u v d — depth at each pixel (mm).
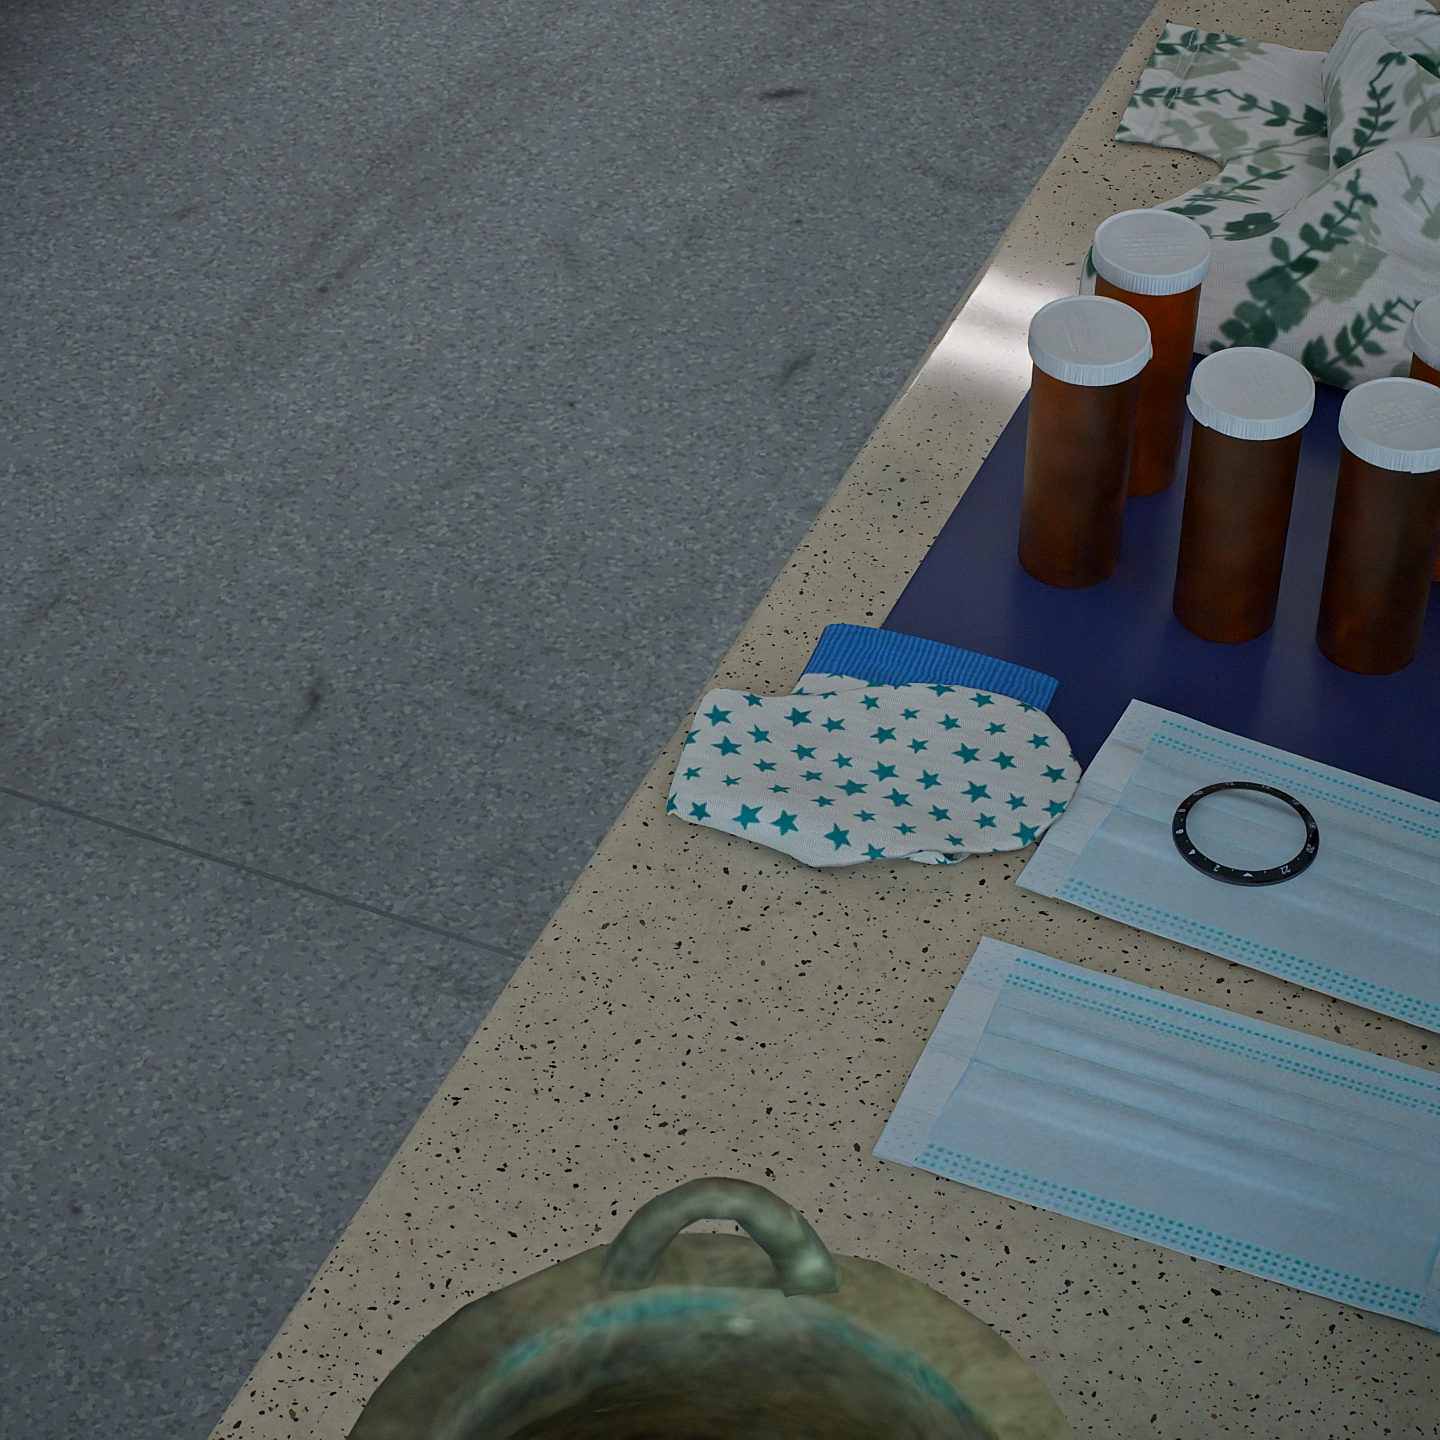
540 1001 1257
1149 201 1583
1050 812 1317
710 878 1299
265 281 3075
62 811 2642
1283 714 1361
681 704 2735
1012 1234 1193
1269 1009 1263
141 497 2882
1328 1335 1168
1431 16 1604
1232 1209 1201
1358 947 1280
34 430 2934
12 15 3336
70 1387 2296
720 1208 919
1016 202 3178
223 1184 2411
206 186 3165
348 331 3032
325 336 3026
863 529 1430
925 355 1507
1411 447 1317
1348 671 1378
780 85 3290
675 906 1289
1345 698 1368
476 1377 921
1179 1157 1214
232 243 3110
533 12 3360
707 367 3011
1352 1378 1156
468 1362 922
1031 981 1267
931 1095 1228
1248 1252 1189
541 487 2902
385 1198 1196
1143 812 1321
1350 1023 1259
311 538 2853
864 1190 1204
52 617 2784
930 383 1494
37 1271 2358
